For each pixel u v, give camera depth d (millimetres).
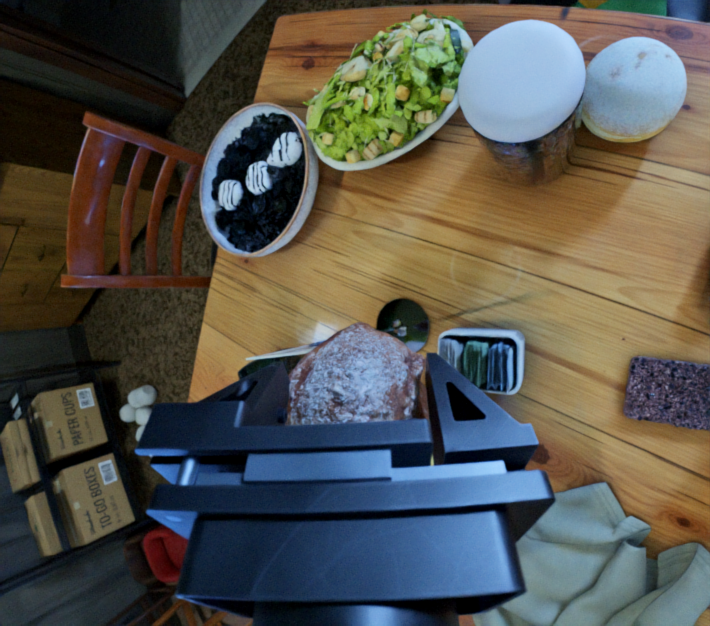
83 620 1779
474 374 356
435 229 434
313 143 468
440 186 429
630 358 335
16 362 2176
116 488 1984
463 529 80
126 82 1609
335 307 512
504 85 243
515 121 242
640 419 323
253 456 97
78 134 1505
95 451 2331
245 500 85
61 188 1429
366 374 144
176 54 1952
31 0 2775
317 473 92
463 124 411
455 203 421
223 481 97
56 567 1527
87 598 1858
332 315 515
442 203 429
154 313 2091
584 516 355
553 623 353
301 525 83
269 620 76
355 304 495
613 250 340
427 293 442
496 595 90
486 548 76
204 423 103
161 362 2070
